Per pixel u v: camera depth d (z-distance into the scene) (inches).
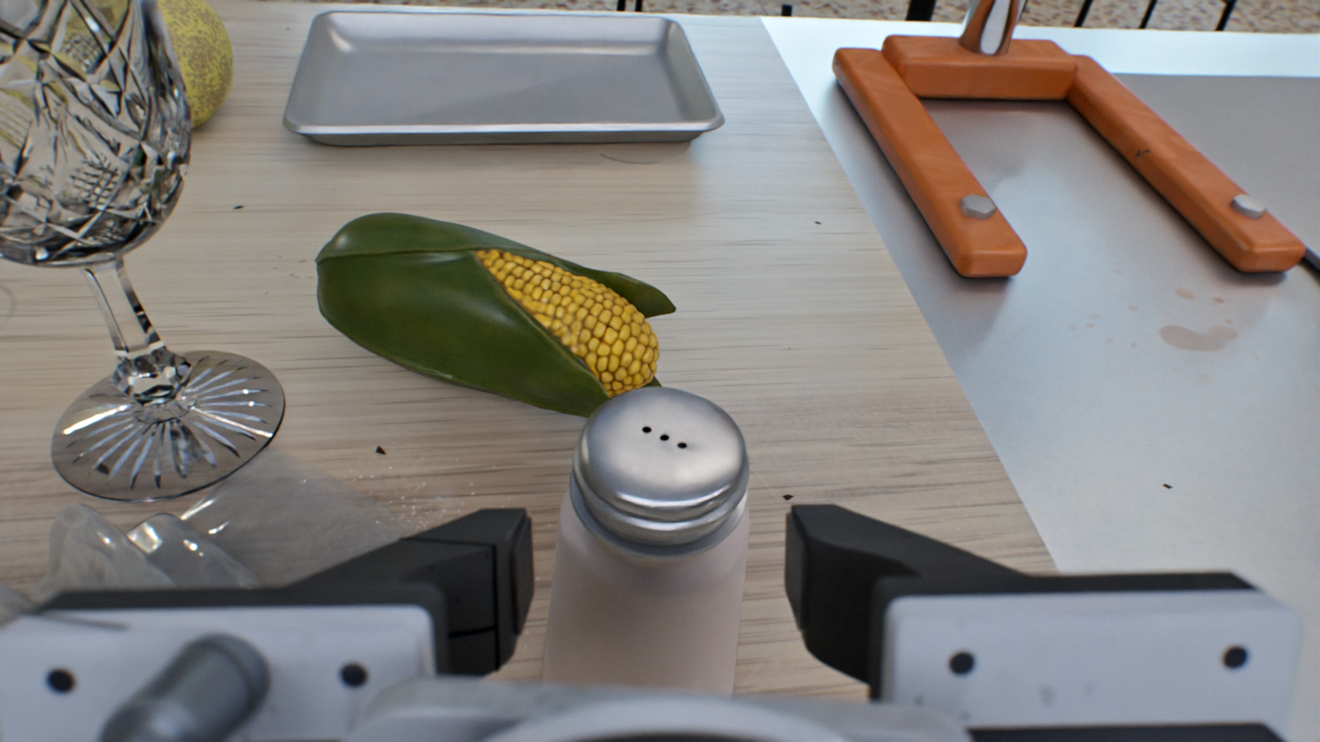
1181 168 19.73
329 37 21.65
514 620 5.78
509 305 12.03
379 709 2.77
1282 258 17.81
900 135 19.69
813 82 23.14
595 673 8.49
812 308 16.01
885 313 16.10
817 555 5.62
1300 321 17.10
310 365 13.82
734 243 17.32
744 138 20.52
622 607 7.68
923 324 15.96
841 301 16.24
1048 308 16.67
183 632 3.41
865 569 5.35
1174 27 133.34
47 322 14.01
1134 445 14.13
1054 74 22.85
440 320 12.26
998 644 3.51
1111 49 26.86
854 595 5.44
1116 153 21.71
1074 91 23.07
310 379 13.60
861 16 124.92
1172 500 13.32
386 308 12.42
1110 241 18.65
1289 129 22.86
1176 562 12.45
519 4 117.00
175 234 15.97
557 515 12.12
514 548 5.75
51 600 3.66
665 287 16.08
